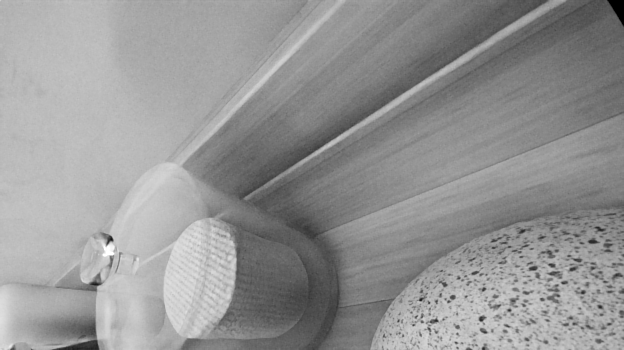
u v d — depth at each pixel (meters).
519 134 0.099
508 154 0.100
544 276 0.051
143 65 0.126
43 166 0.183
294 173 0.169
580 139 0.088
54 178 0.195
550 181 0.091
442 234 0.109
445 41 0.109
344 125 0.143
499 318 0.053
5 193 0.208
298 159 0.164
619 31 0.084
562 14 0.096
